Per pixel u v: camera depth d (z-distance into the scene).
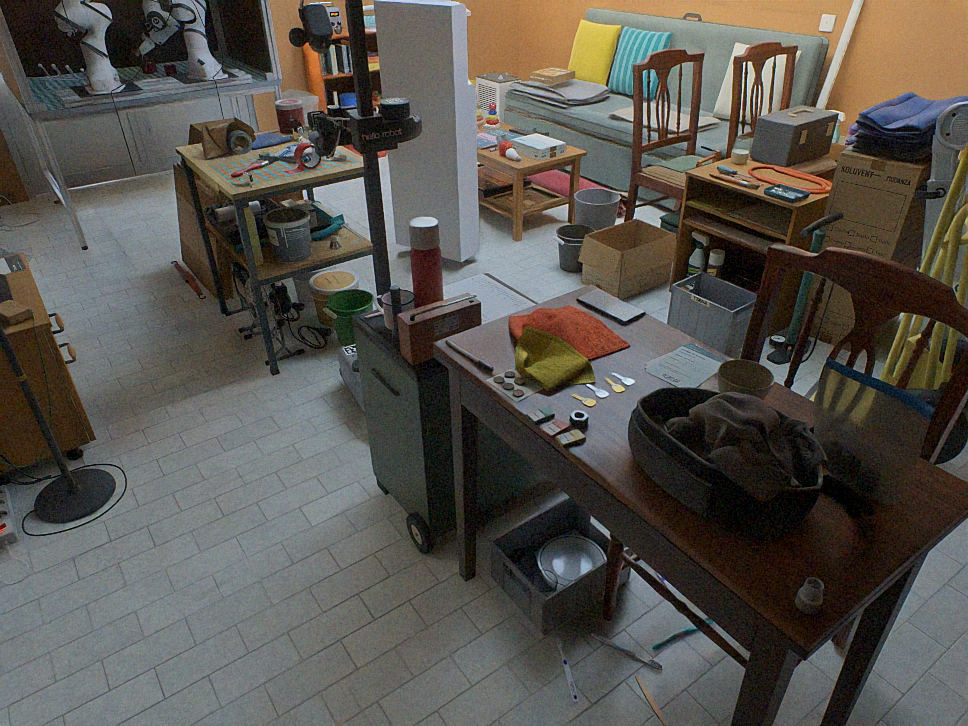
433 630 1.784
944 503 1.100
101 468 2.325
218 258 3.183
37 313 2.148
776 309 2.885
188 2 3.637
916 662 1.693
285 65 5.021
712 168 3.010
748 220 2.845
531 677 1.672
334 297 2.937
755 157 3.469
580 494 1.267
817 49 3.832
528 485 2.133
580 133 4.513
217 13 4.483
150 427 2.504
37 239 3.951
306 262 2.635
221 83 3.854
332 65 4.940
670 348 1.491
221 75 3.838
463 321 1.702
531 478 2.125
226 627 1.803
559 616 1.758
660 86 3.389
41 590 1.913
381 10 3.071
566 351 1.434
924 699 1.616
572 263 3.460
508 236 3.890
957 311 1.266
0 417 2.144
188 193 3.322
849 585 0.971
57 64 4.150
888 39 3.698
